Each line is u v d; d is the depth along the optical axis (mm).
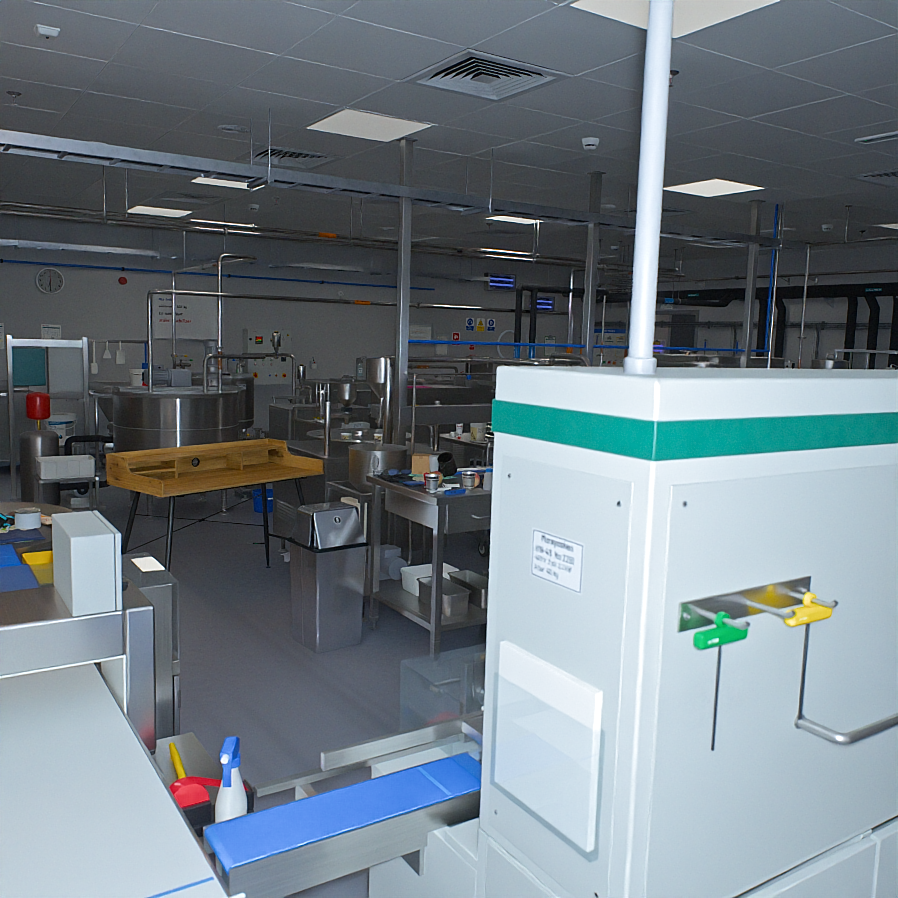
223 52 3755
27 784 1544
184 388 7520
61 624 1778
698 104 4336
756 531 1138
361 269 11648
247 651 4435
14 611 1811
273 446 5750
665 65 1107
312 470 5611
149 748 1912
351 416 5798
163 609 2335
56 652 1780
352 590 4511
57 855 1340
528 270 13614
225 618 4930
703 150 5362
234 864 1304
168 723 2382
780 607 1181
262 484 5766
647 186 1126
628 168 5994
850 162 5569
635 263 1149
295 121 4950
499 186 6869
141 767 1616
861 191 6580
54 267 9904
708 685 1123
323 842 1375
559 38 3448
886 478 1294
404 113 4695
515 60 3844
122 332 10397
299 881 1380
